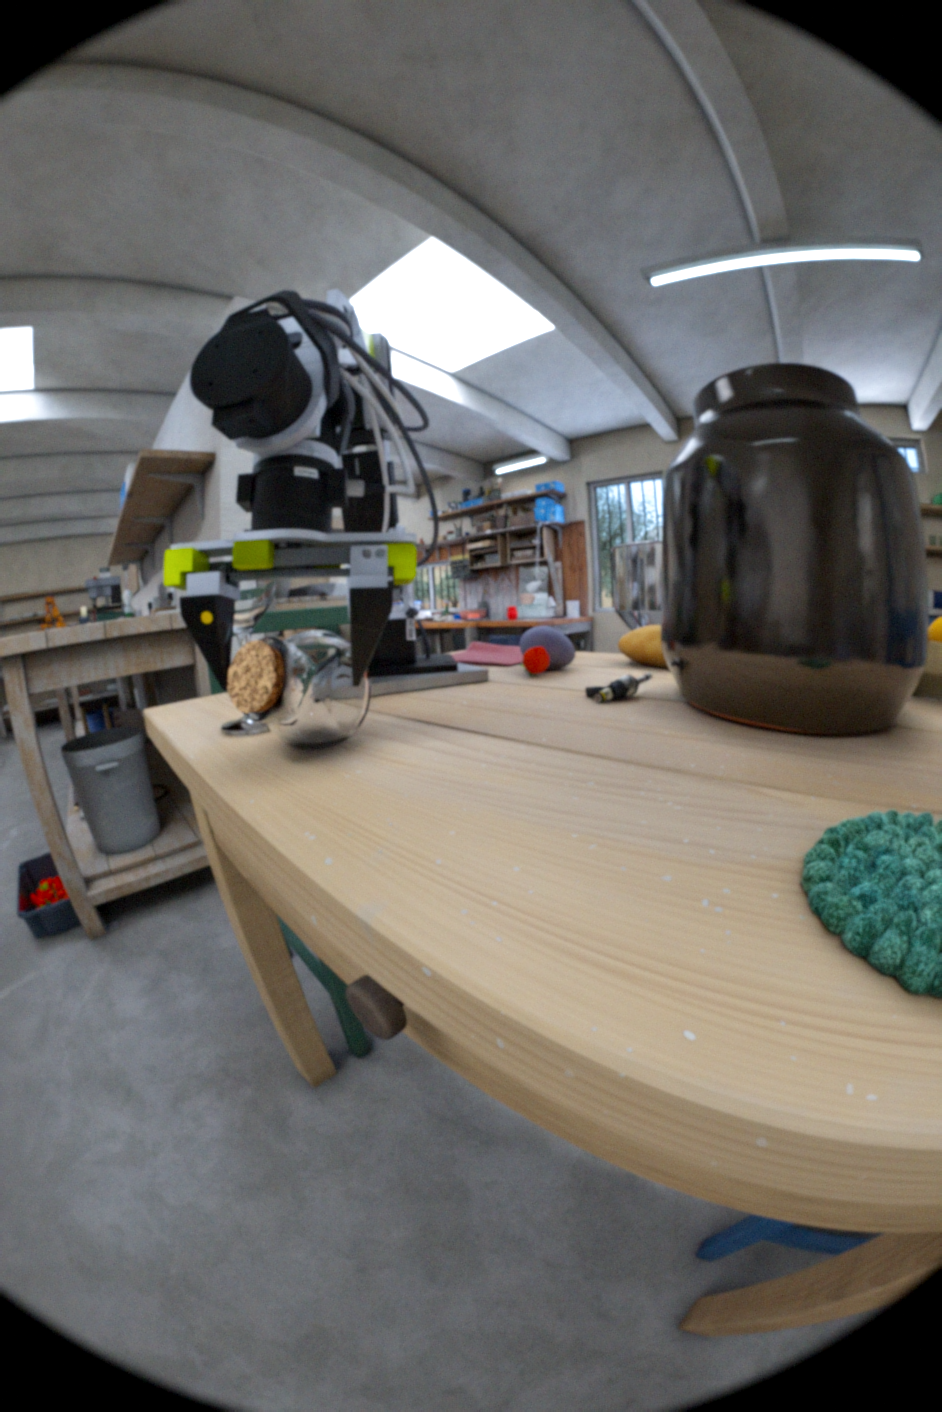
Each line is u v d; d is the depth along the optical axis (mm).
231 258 1063
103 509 3346
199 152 457
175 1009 708
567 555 3999
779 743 233
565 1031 75
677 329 1710
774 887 108
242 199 751
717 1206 256
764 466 207
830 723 220
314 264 1239
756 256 803
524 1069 84
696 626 280
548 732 299
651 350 1988
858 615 188
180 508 1419
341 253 1198
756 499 217
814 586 201
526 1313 150
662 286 1361
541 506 3839
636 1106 61
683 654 300
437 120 532
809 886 98
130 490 1117
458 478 4718
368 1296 180
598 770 224
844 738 224
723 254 864
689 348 1880
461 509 4460
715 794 180
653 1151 101
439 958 102
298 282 1343
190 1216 250
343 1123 505
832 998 61
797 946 82
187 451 996
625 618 1827
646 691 413
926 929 57
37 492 2694
